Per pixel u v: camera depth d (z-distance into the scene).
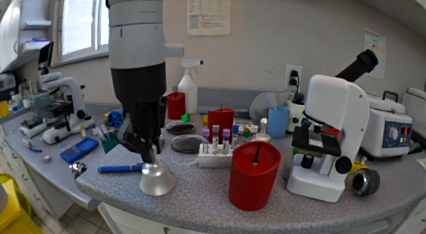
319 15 0.576
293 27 0.628
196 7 0.667
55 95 0.617
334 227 0.187
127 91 0.172
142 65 0.163
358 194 0.215
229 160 0.342
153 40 0.159
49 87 0.532
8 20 0.501
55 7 0.740
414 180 0.185
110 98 0.923
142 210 0.233
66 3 0.790
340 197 0.232
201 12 0.673
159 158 0.375
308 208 0.225
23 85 1.056
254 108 0.572
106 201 0.252
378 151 0.291
